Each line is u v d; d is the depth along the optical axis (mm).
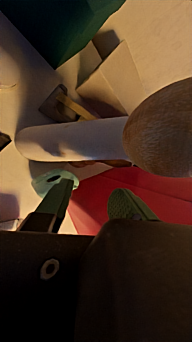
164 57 236
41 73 190
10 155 183
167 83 283
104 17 147
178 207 158
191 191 190
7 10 141
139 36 220
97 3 115
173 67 247
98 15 125
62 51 165
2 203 188
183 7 171
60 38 149
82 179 305
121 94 221
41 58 186
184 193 187
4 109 166
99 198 203
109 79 191
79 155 83
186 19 181
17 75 152
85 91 231
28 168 205
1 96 161
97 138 59
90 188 244
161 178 255
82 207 184
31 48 174
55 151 99
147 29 207
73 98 240
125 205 74
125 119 52
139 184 240
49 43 161
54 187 62
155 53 236
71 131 76
